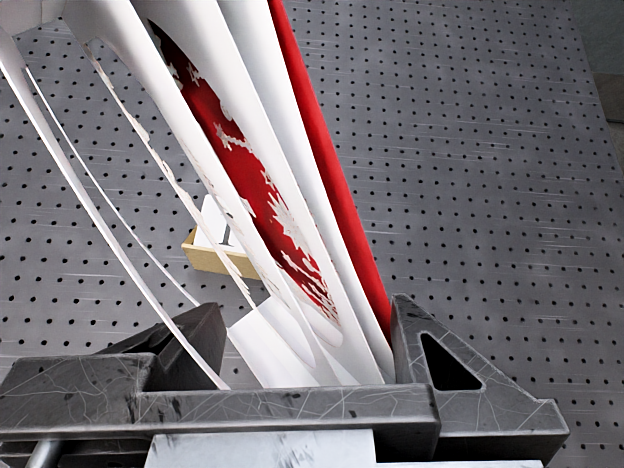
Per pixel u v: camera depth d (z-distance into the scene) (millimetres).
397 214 571
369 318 133
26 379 81
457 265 552
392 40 694
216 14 74
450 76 676
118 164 555
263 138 93
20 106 572
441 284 539
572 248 580
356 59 668
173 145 575
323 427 69
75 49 618
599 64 1502
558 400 500
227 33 75
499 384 97
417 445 73
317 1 708
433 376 118
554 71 705
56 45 617
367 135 615
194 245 428
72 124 570
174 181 176
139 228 525
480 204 591
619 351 531
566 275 563
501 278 552
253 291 510
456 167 610
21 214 516
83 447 79
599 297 556
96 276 497
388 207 574
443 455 95
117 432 72
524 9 755
